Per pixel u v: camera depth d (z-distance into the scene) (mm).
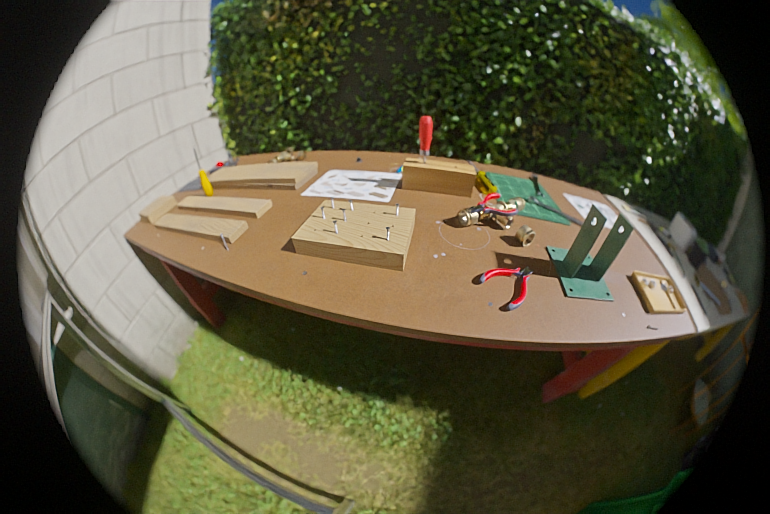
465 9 466
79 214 235
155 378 586
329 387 832
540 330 266
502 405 730
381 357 911
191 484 299
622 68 374
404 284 340
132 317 522
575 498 287
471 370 872
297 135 972
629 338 222
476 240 425
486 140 797
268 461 536
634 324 239
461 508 416
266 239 426
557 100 614
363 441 649
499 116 716
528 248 407
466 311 300
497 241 423
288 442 621
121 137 362
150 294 641
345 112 840
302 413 706
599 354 485
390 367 896
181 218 479
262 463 523
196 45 506
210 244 414
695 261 306
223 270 353
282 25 533
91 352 187
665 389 451
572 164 759
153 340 628
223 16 507
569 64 481
